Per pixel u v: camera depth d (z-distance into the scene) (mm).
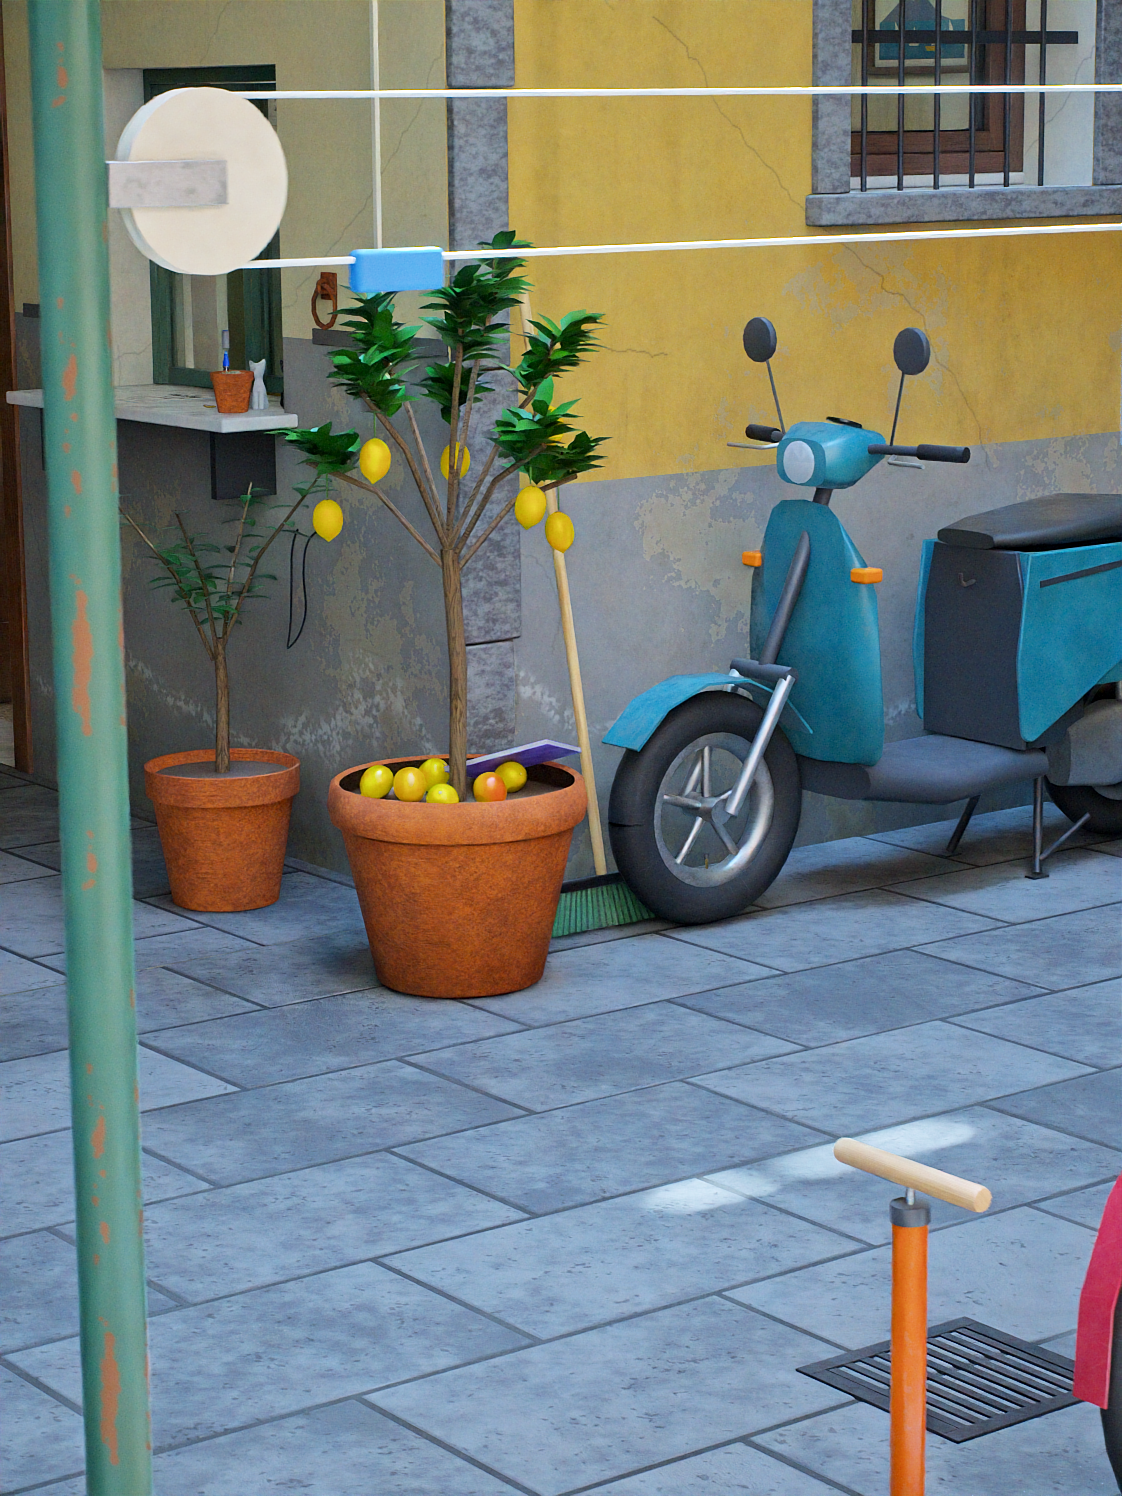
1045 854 7355
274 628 7584
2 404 8487
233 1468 4217
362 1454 4258
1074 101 7963
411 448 7047
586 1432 4317
